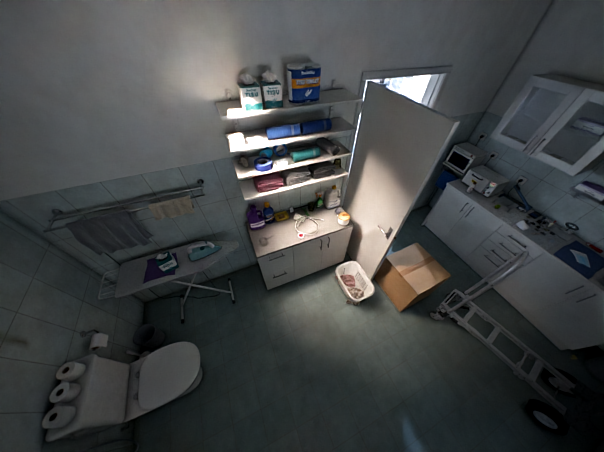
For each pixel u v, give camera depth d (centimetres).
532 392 194.9
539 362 188.4
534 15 185.7
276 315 237.1
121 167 137.2
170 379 158.1
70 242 157.8
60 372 123.8
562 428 162.7
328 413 181.6
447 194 281.0
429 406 186.5
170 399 151.0
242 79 114.7
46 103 103.6
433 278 216.5
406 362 209.2
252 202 204.3
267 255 197.5
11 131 105.2
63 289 150.2
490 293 262.2
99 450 138.3
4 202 124.2
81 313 158.3
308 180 184.0
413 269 223.1
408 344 220.4
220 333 222.7
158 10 97.8
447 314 216.3
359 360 209.4
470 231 266.8
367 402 187.4
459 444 170.4
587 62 176.4
